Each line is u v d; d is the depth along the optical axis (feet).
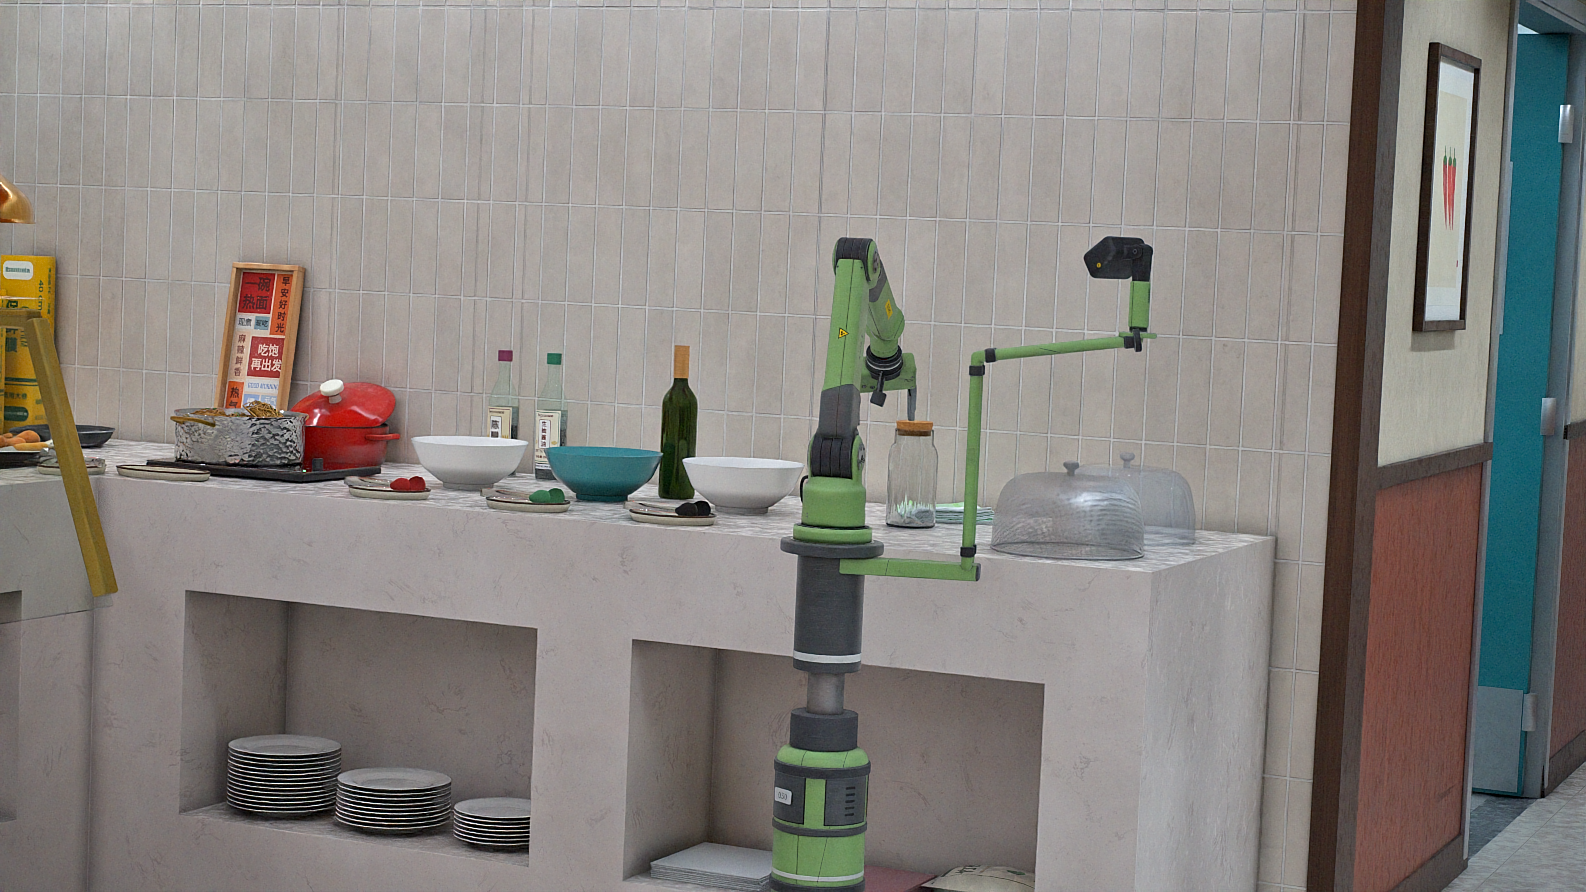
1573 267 25.126
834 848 15.108
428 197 20.508
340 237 20.838
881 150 19.019
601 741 17.115
